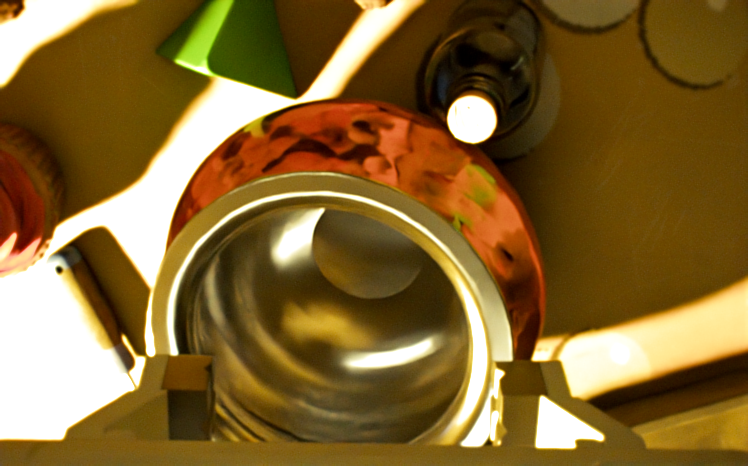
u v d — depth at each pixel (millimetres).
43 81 559
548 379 278
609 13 507
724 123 515
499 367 282
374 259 559
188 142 558
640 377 563
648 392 565
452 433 478
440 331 558
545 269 551
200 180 502
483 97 427
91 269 589
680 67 510
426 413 551
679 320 550
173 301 476
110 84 554
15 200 539
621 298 550
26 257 553
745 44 503
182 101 551
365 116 482
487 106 424
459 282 455
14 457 233
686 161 524
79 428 255
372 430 554
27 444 237
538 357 567
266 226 556
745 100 511
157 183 567
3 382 620
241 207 457
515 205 488
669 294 546
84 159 569
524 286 490
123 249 583
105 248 584
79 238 584
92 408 617
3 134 549
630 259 543
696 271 540
